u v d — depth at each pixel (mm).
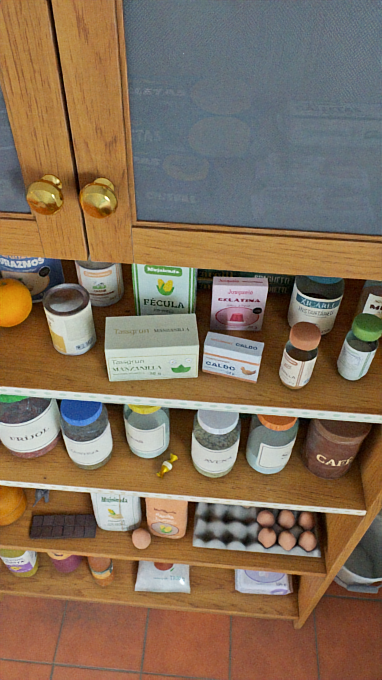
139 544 1204
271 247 506
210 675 1456
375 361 799
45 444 991
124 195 476
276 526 1237
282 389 759
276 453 934
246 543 1237
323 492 974
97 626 1534
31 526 1265
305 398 749
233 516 1270
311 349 691
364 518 966
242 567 1214
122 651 1492
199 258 523
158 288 795
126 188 470
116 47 384
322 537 1260
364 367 743
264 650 1500
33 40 385
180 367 751
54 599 1582
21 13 372
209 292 897
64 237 517
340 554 1103
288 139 433
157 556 1222
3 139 453
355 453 936
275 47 386
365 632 1537
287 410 740
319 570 1208
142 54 393
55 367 778
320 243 498
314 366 789
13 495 1235
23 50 390
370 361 740
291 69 393
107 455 987
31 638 1510
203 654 1491
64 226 507
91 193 441
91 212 455
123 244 517
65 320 739
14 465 999
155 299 812
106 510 1187
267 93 407
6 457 1010
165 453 1023
